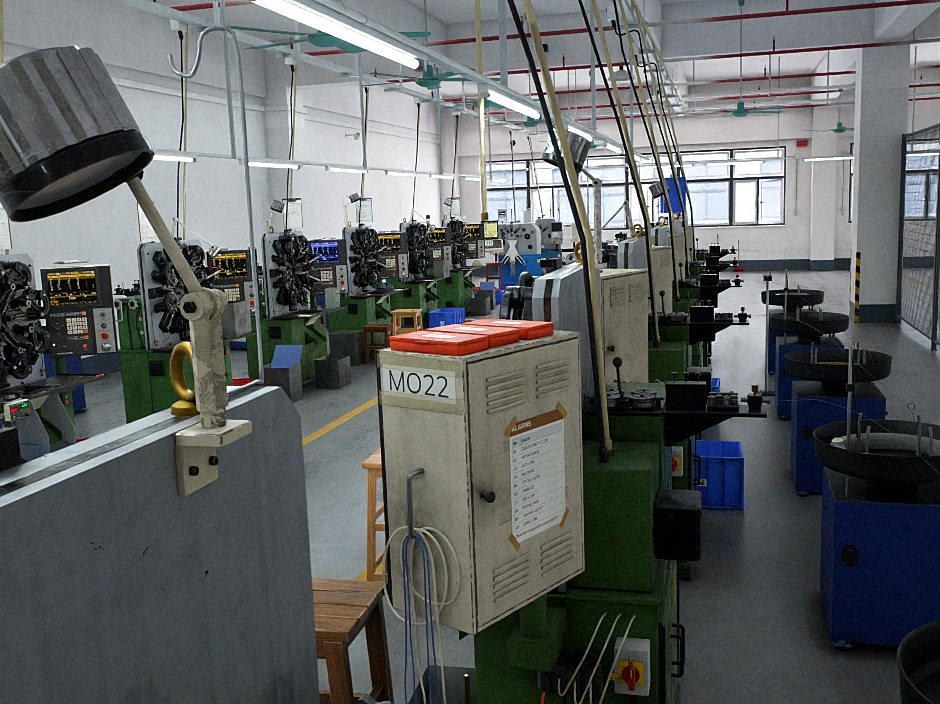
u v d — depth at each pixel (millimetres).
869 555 3738
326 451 7269
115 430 900
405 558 2084
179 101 12720
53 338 6384
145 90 11974
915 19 11079
